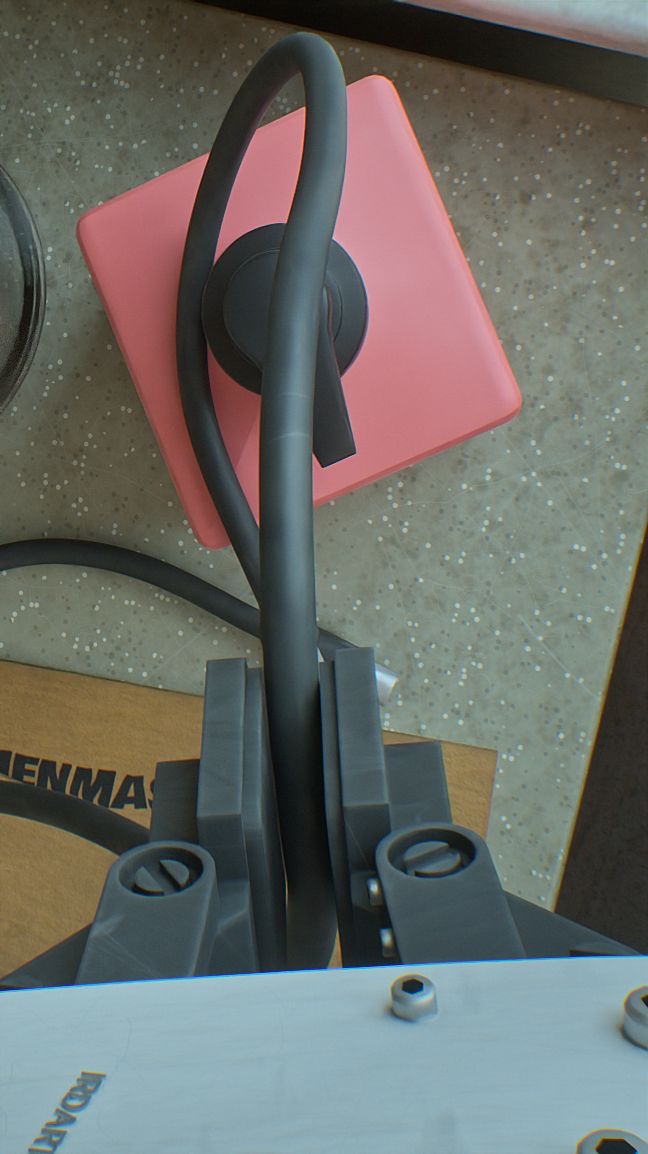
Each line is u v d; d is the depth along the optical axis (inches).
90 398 23.24
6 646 23.42
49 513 23.33
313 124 12.96
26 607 23.38
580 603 22.20
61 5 23.30
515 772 22.33
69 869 22.99
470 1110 6.58
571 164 22.22
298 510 10.20
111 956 8.34
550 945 8.32
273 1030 7.19
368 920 8.76
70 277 23.28
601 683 22.19
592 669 22.17
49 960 8.77
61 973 8.67
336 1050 7.00
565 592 22.23
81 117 23.26
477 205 22.41
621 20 19.33
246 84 16.31
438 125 22.49
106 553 22.90
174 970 8.19
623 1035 6.90
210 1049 7.13
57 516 23.31
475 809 22.27
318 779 10.19
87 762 23.07
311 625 10.11
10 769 23.24
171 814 9.70
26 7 23.38
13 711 23.23
